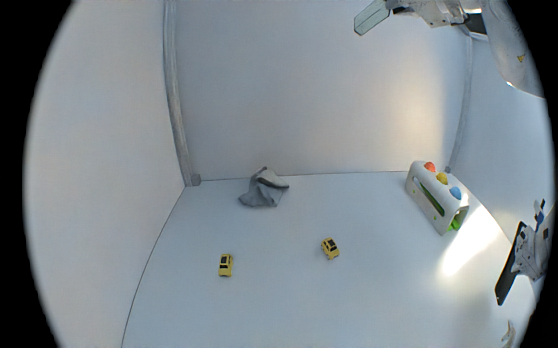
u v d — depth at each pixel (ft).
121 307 0.528
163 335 0.580
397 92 1.549
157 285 0.812
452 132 1.843
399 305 0.762
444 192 1.123
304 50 1.318
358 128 1.732
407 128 1.772
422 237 1.152
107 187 0.587
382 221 1.341
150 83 0.947
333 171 1.956
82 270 0.293
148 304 0.690
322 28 1.220
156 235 1.105
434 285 0.794
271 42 1.255
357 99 1.578
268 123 1.618
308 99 1.546
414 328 0.622
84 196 0.388
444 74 1.395
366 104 1.608
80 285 0.247
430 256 0.989
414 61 1.357
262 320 0.768
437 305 0.675
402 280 0.890
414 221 1.312
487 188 1.288
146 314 0.634
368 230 1.270
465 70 1.301
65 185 0.239
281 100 1.526
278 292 0.903
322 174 1.943
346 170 1.969
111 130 0.596
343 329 0.717
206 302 0.808
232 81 1.380
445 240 1.078
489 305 0.421
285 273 1.004
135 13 0.489
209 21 1.060
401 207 1.476
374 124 1.723
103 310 0.365
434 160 2.062
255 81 1.411
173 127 1.388
